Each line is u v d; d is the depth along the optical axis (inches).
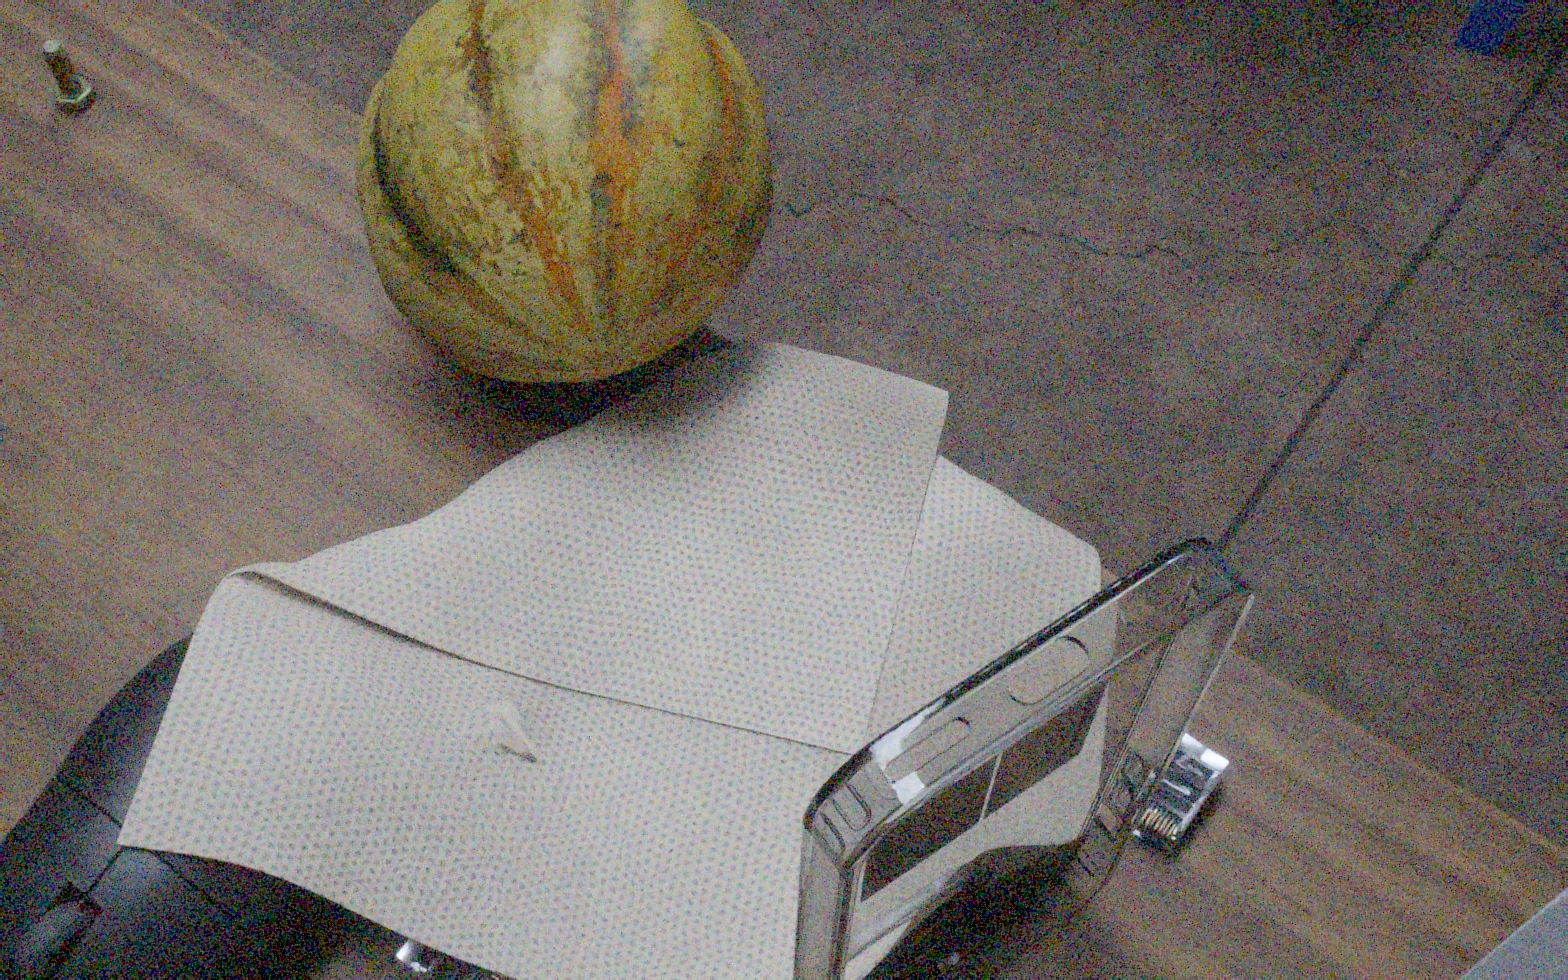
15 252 18.81
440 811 15.09
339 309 18.49
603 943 15.23
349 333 18.35
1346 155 57.81
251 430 17.77
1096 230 56.26
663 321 16.37
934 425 17.93
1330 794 16.02
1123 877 15.64
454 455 17.65
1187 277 55.41
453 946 14.75
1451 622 49.74
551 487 16.96
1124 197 56.91
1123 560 50.60
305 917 14.75
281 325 18.39
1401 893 15.59
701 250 16.12
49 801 14.48
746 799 15.90
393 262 16.11
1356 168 57.56
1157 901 15.53
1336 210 56.72
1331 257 55.82
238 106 19.80
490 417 17.87
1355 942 15.37
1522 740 48.06
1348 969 15.26
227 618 15.40
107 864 14.15
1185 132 58.23
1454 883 15.63
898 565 16.94
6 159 19.41
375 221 16.21
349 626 15.94
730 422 17.51
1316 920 15.46
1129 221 56.44
